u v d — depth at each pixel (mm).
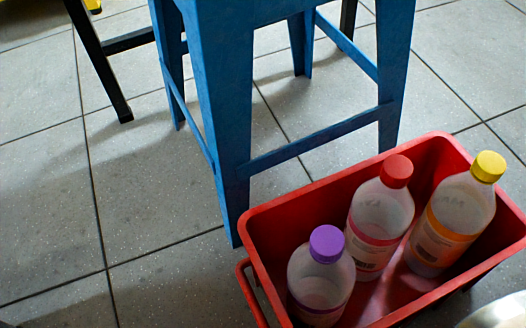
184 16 392
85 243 684
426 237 522
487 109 804
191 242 673
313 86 879
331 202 568
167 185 748
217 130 456
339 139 784
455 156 549
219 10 353
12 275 654
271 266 630
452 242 488
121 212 719
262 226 535
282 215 535
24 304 620
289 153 539
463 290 567
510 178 698
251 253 472
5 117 903
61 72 987
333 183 529
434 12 1026
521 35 947
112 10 1151
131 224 702
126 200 734
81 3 622
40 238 696
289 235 591
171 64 706
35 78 983
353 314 573
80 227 705
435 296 422
